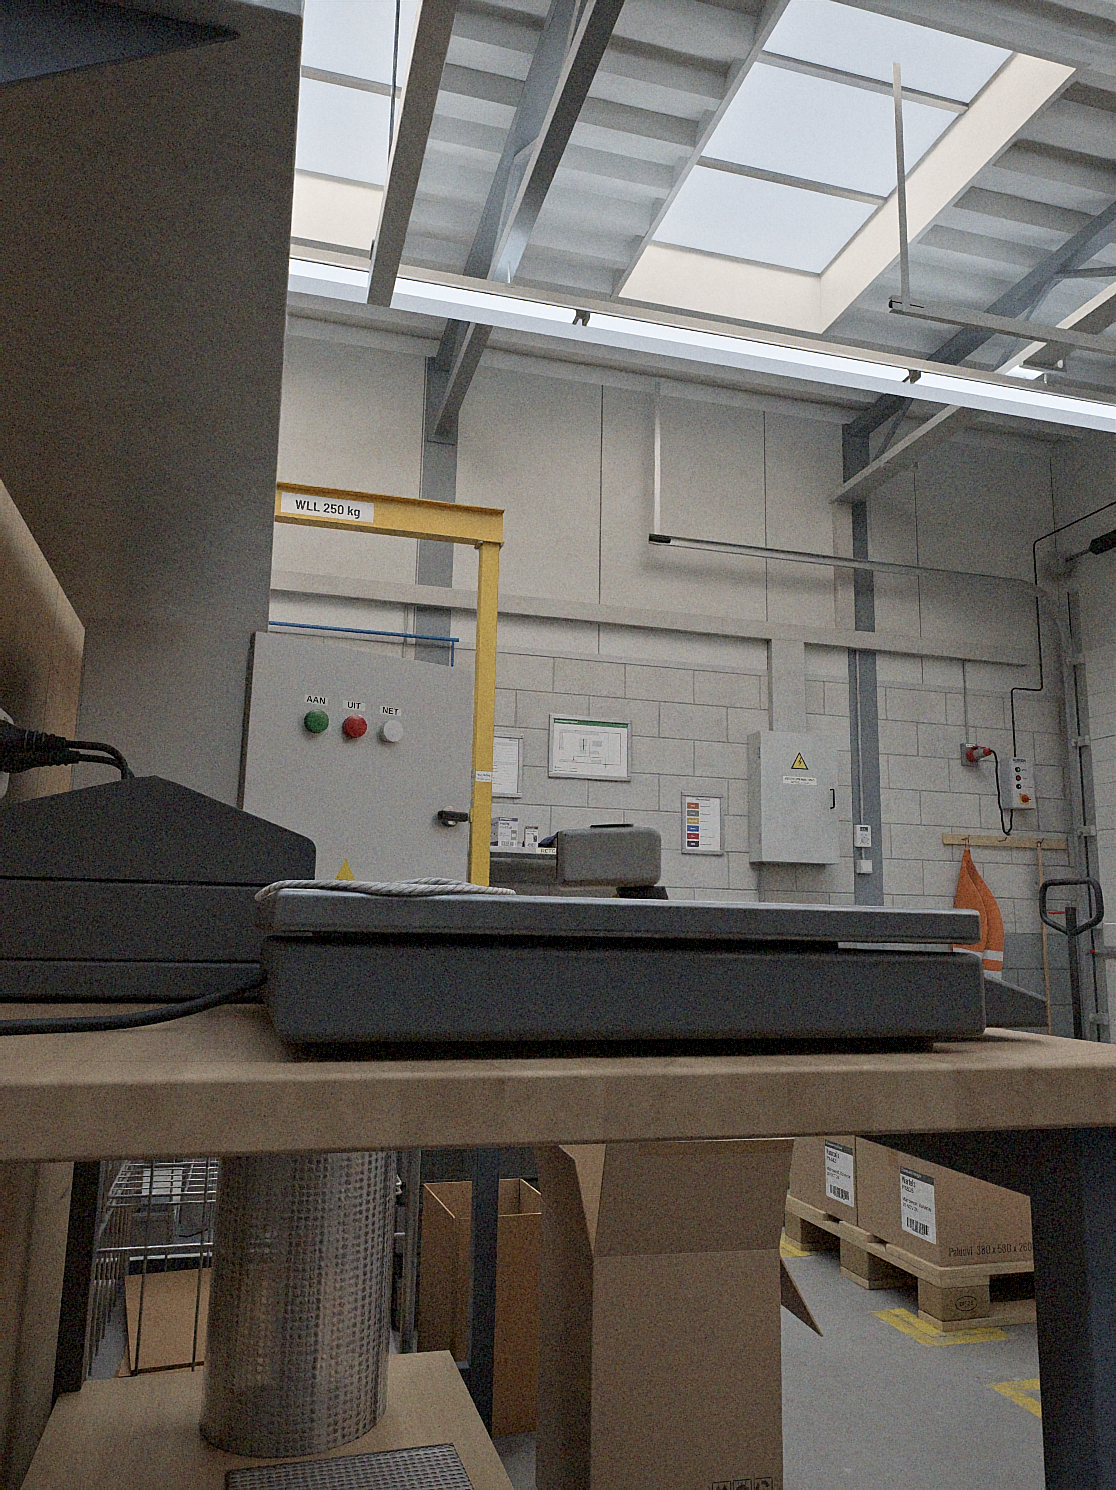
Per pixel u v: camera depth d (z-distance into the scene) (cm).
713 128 411.8
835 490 628.2
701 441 619.3
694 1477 159.3
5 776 108.9
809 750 587.7
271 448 99.4
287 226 67.8
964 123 442.6
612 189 460.5
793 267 551.7
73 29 50.9
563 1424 172.7
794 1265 318.7
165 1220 250.2
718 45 374.5
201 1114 40.5
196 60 55.0
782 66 421.3
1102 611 635.1
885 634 625.3
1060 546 672.8
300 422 556.3
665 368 588.9
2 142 61.0
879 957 53.4
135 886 77.4
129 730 122.5
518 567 576.1
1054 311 528.4
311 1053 47.6
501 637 567.0
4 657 124.6
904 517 649.0
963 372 472.8
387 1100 42.4
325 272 400.2
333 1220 153.0
